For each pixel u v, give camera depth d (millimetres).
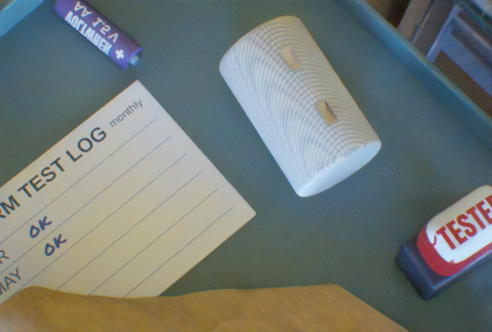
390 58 596
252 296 549
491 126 563
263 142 584
